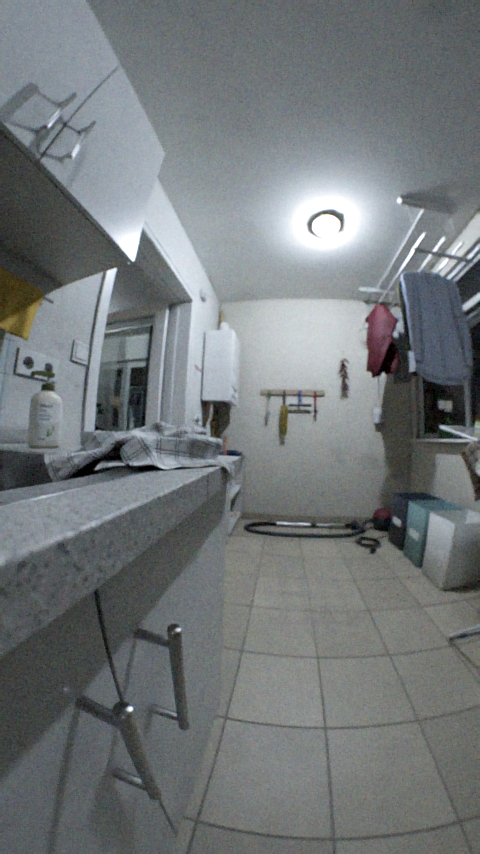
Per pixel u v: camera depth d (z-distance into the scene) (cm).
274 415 262.5
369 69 33.1
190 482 23.2
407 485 229.4
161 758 15.3
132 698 13.8
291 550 183.5
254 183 114.4
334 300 251.4
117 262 59.5
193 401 206.8
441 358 110.9
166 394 191.5
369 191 105.4
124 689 13.2
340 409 248.1
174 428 43.3
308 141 79.6
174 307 193.3
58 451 42.9
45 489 14.1
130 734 7.5
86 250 52.0
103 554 10.6
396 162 78.4
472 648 55.2
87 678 10.0
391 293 212.3
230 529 210.9
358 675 61.4
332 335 251.5
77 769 5.9
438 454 178.4
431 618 82.6
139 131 44.5
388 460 235.3
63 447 53.9
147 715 15.2
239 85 51.1
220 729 44.3
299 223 147.4
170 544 24.4
